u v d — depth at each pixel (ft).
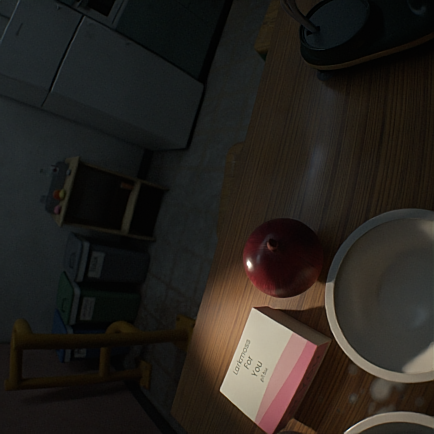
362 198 0.826
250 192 1.193
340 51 0.801
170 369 5.909
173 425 5.438
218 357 1.129
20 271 6.464
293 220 0.832
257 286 0.823
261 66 5.716
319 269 0.781
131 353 7.291
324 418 0.737
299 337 0.742
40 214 6.648
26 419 4.199
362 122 0.864
